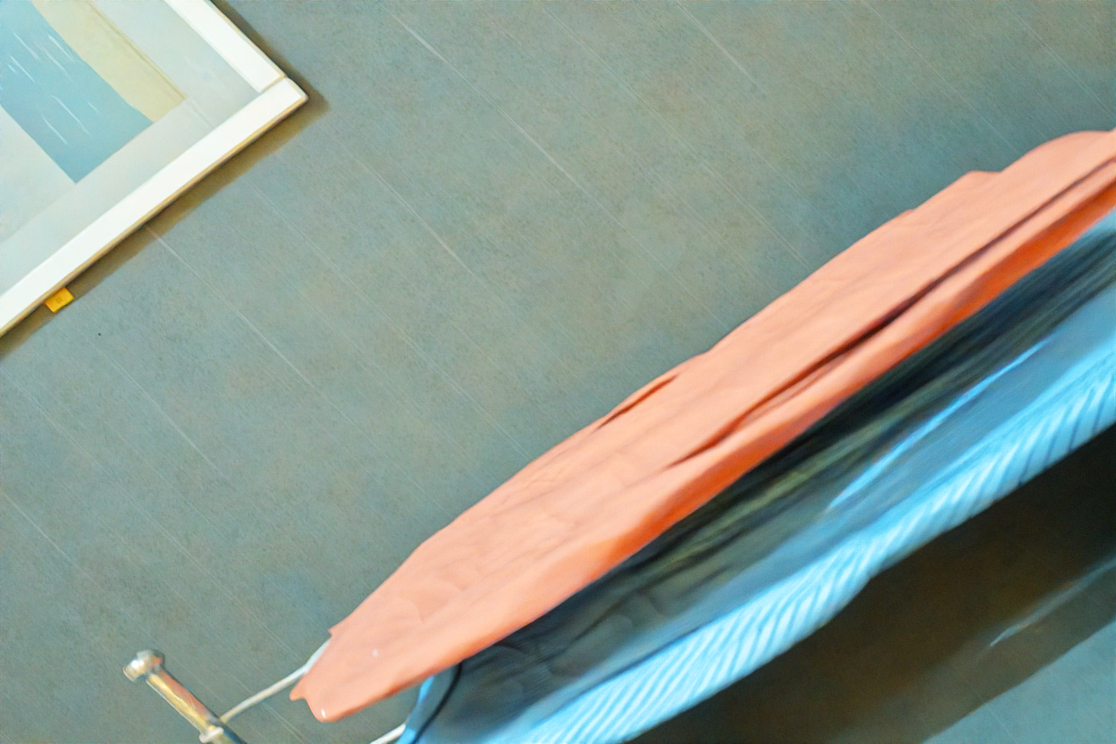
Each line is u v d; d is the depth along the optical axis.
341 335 1.300
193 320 1.306
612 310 1.284
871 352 0.604
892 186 1.256
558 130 1.266
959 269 0.666
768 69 1.249
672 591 0.725
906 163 1.252
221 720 0.872
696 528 0.849
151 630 1.347
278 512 1.325
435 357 1.298
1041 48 1.232
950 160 1.250
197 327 1.307
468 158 1.274
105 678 1.357
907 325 0.601
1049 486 0.839
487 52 1.261
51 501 1.337
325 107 1.275
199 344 1.309
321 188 1.284
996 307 0.891
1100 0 1.222
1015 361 0.689
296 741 1.354
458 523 1.045
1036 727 0.570
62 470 1.332
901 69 1.242
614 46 1.254
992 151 1.246
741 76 1.251
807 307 0.934
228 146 1.262
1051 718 0.569
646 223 1.272
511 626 0.617
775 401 0.666
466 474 1.310
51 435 1.328
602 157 1.267
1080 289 0.758
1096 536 0.719
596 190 1.271
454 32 1.260
